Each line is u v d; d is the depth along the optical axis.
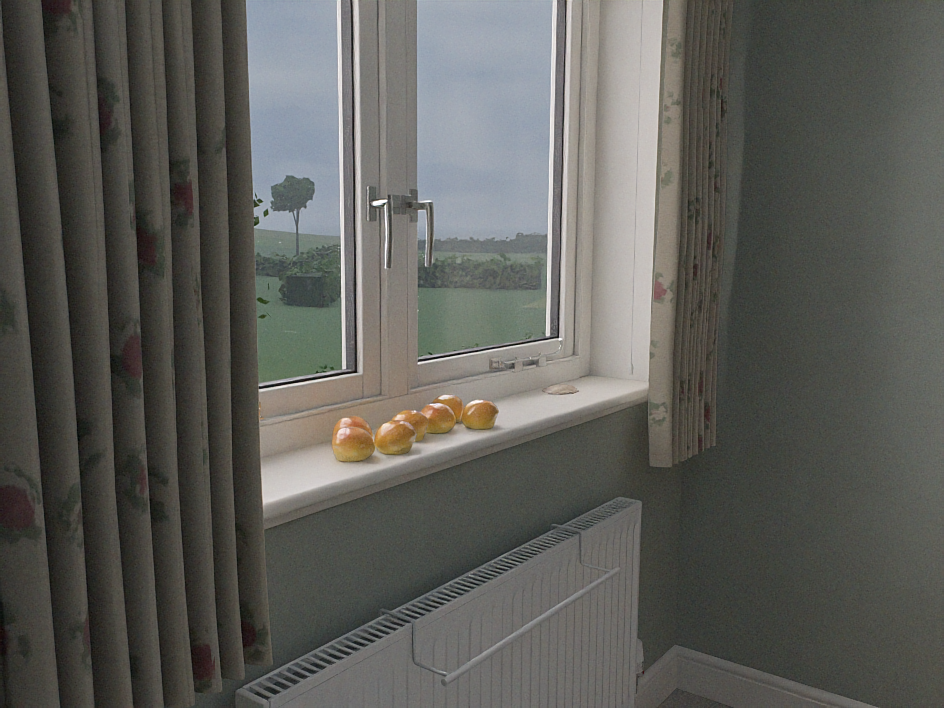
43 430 0.839
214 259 0.956
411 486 1.471
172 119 0.907
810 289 2.149
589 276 2.231
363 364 1.616
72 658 0.871
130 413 0.892
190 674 0.972
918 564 2.071
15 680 0.853
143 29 0.867
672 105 1.887
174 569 0.950
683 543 2.423
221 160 0.946
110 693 0.910
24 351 0.793
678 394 2.001
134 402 0.890
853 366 2.109
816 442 2.180
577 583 1.800
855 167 2.061
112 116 0.847
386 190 1.598
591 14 2.124
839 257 2.102
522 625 1.641
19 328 0.788
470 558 1.628
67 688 0.876
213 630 0.994
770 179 2.179
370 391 1.637
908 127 1.987
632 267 2.176
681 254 1.950
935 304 1.991
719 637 2.390
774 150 2.166
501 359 1.977
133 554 0.919
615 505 1.977
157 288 0.899
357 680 1.272
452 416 1.600
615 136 2.166
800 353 2.180
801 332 2.173
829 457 2.165
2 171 0.768
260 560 1.045
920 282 2.005
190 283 0.930
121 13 0.846
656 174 2.115
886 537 2.106
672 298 1.935
